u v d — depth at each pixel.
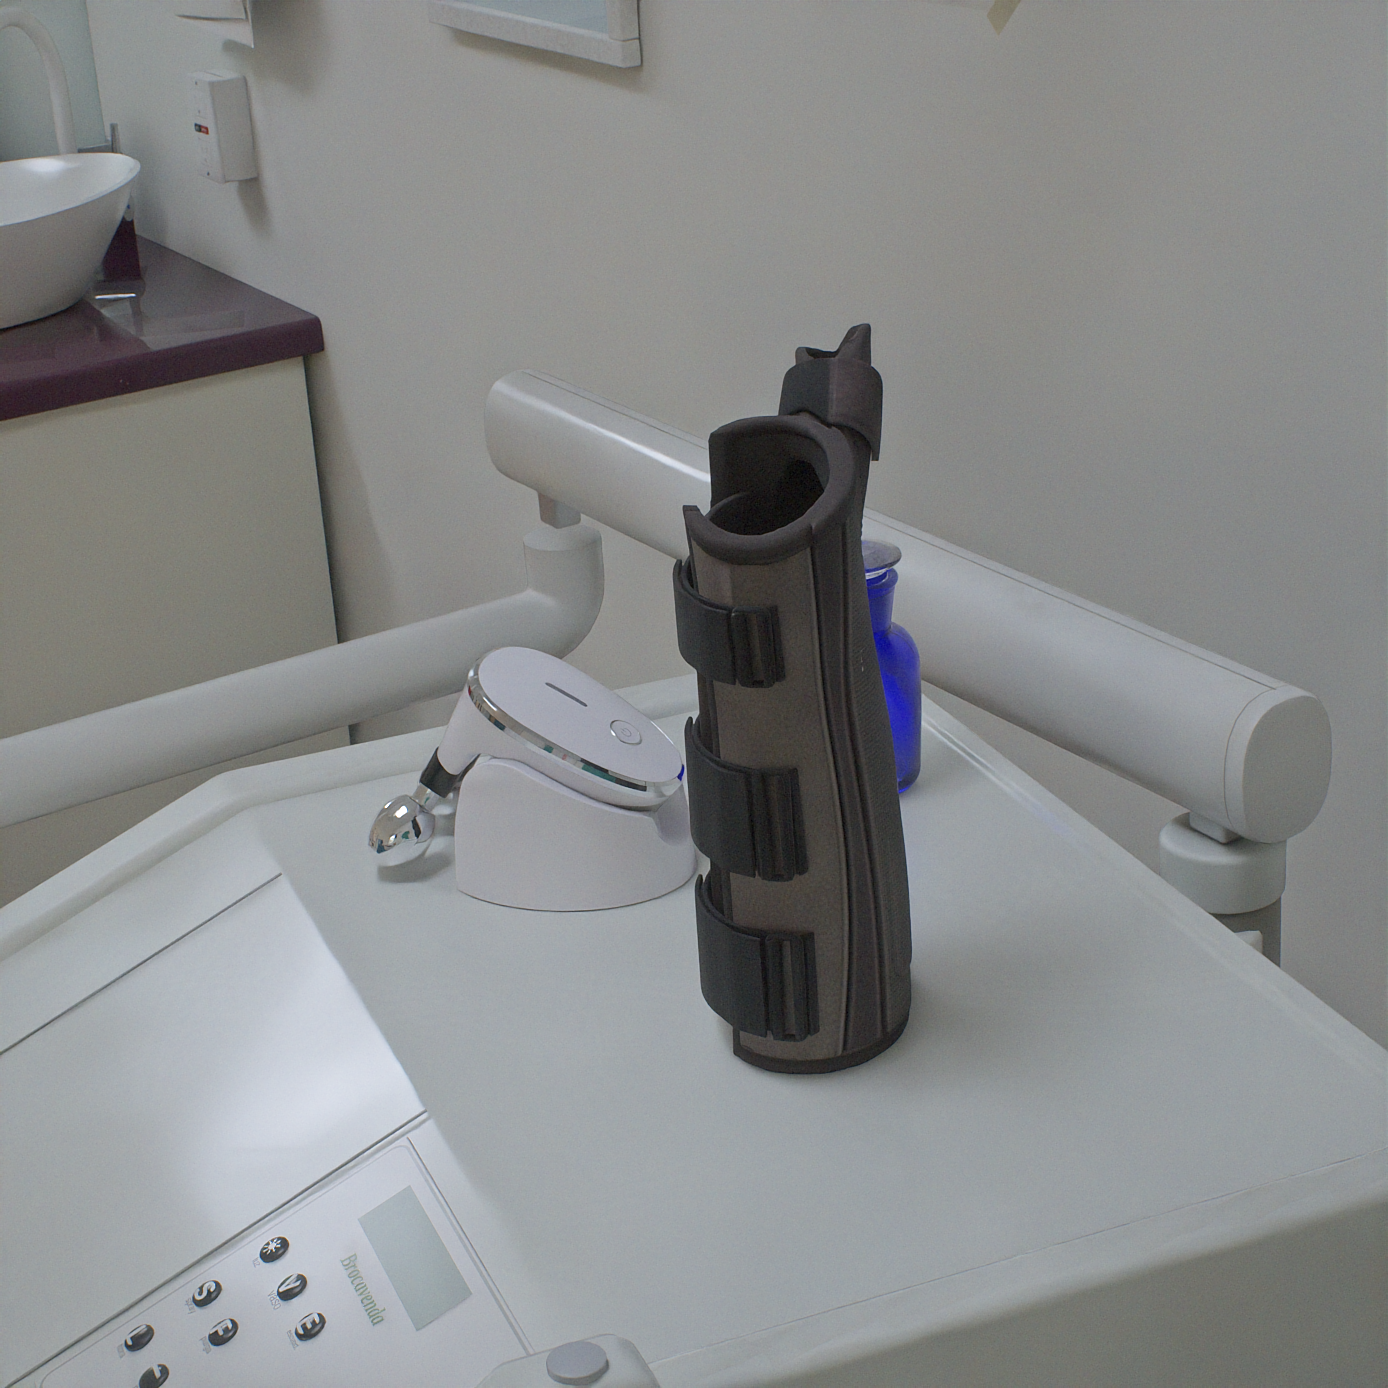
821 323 2.203
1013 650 1.409
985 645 1.428
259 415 3.092
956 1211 0.956
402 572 3.056
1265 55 1.700
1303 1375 0.954
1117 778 2.020
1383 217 1.649
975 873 1.190
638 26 2.328
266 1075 1.110
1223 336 1.798
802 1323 0.893
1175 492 1.880
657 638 2.579
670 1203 0.973
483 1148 1.014
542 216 2.562
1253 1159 0.974
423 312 2.837
